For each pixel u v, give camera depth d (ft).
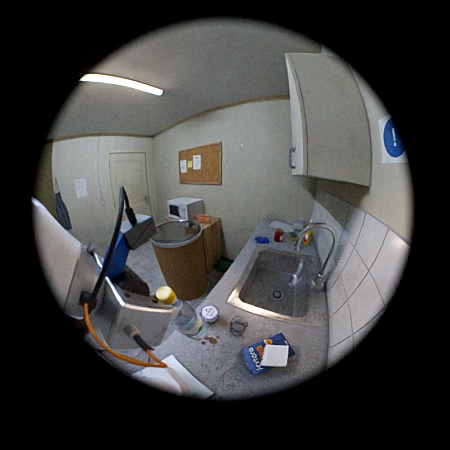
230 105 3.994
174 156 6.337
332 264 1.405
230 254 6.117
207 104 4.044
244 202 4.973
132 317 0.168
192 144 5.494
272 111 3.335
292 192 3.895
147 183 7.542
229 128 4.367
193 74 2.068
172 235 3.485
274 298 1.886
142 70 1.324
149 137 6.781
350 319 0.418
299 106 0.916
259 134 3.884
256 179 4.461
